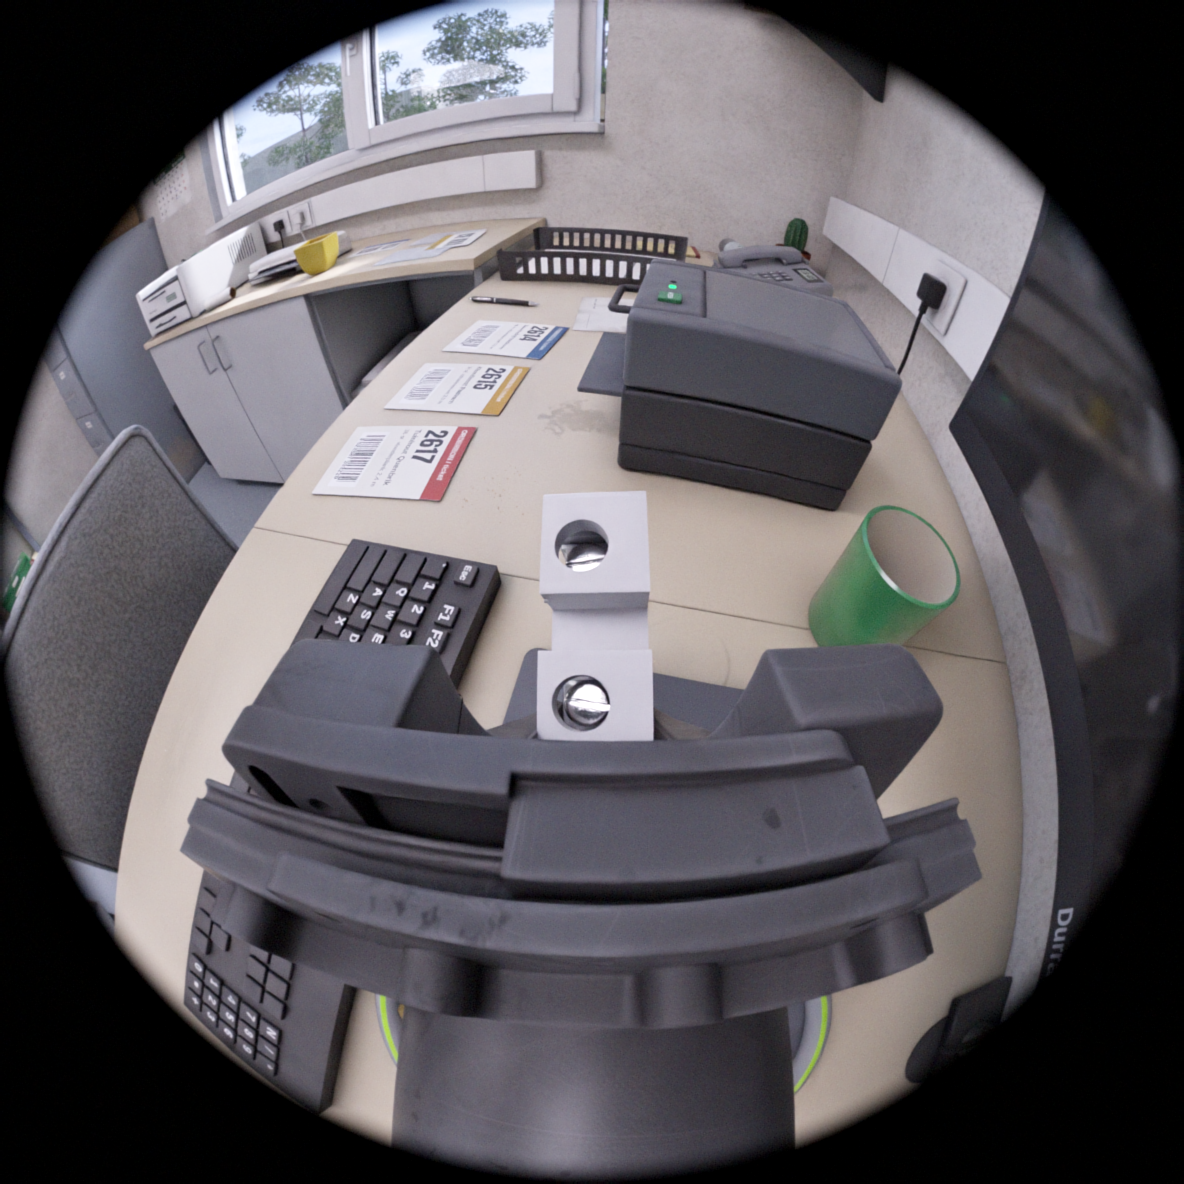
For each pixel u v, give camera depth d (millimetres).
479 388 463
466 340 538
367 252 778
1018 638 274
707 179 727
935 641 296
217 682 261
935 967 151
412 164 743
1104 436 71
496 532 347
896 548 268
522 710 264
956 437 177
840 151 550
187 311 712
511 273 680
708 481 376
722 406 312
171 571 301
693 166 704
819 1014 139
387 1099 105
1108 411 66
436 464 389
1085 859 51
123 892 135
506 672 282
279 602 305
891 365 257
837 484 340
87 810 156
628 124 632
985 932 155
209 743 233
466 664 283
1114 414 63
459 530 348
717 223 825
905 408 500
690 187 756
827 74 369
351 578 297
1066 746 81
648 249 829
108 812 183
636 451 365
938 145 252
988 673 277
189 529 319
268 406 1022
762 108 518
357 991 155
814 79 396
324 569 324
